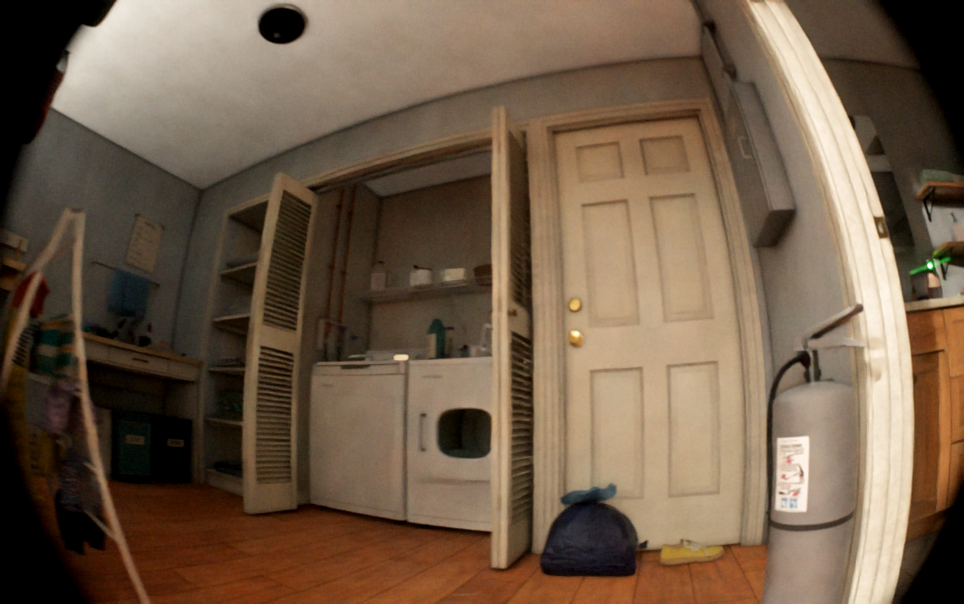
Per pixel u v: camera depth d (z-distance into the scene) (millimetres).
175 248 3087
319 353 2914
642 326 1867
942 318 932
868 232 750
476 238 3345
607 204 2055
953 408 848
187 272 3138
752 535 1448
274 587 1111
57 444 798
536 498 1810
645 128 2058
